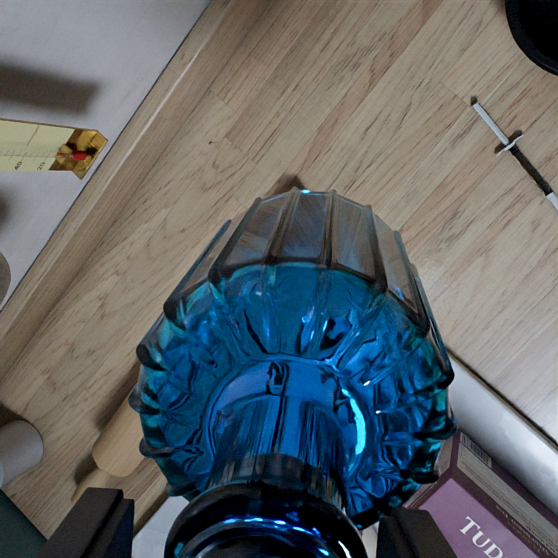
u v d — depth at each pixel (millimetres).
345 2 568
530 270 549
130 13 475
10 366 733
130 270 670
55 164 436
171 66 562
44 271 632
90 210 608
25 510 757
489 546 466
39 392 728
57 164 438
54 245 624
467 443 549
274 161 607
